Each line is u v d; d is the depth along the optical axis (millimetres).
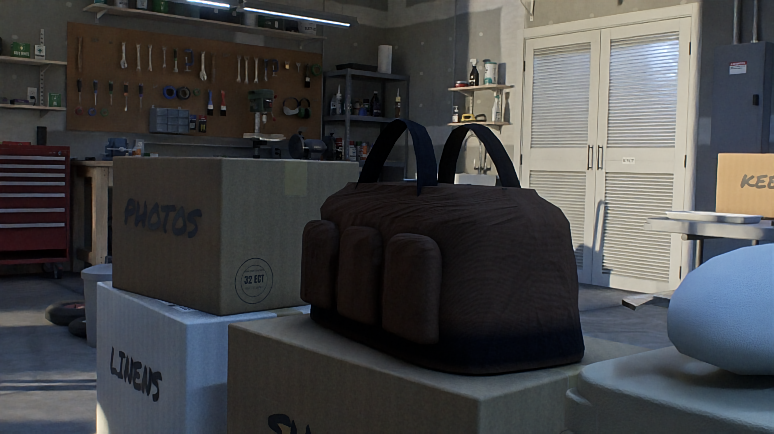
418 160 914
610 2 6192
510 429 773
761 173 2900
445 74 7669
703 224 2632
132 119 6710
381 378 838
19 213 5762
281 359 970
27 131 6215
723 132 5368
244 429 1035
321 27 7862
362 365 860
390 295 872
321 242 1020
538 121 6780
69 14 6360
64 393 3051
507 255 840
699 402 527
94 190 5964
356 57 8147
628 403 553
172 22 6863
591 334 4450
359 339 954
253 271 1246
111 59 6568
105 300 1479
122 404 1406
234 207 1215
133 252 1398
